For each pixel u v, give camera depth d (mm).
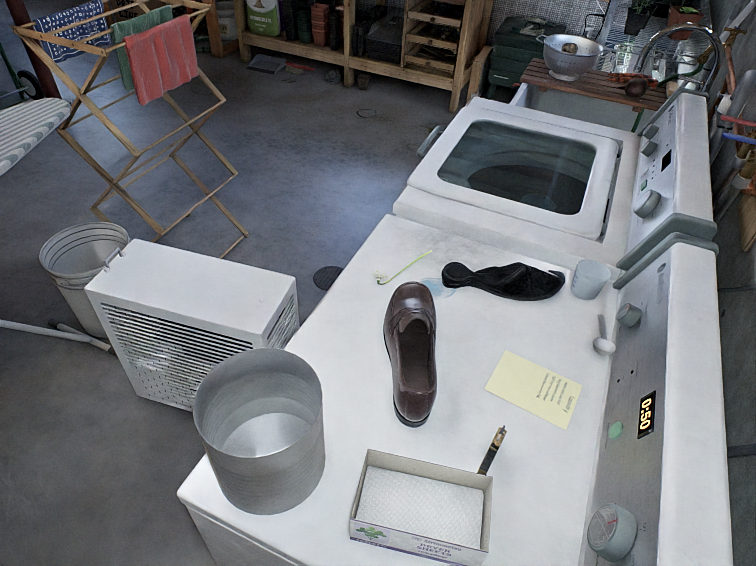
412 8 3363
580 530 695
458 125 1518
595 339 923
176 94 3627
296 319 1649
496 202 1239
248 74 3933
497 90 3938
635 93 1798
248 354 687
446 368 880
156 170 2917
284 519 687
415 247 1110
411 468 701
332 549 663
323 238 2550
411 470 704
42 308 2133
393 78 4008
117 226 1975
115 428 1758
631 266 1072
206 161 3011
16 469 1639
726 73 1863
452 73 3456
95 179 2824
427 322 833
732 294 1133
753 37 1674
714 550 540
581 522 702
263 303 1459
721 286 1212
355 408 815
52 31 1577
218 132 3265
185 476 1649
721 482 595
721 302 1179
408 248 1106
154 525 1537
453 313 974
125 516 1552
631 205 1263
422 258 1085
